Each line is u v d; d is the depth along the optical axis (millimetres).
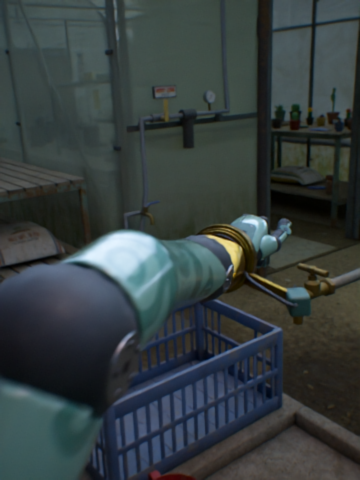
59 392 206
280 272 3553
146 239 286
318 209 5074
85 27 2674
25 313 209
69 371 205
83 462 219
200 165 2991
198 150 2958
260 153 3065
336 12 4971
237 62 2997
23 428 200
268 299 3144
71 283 220
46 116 3280
